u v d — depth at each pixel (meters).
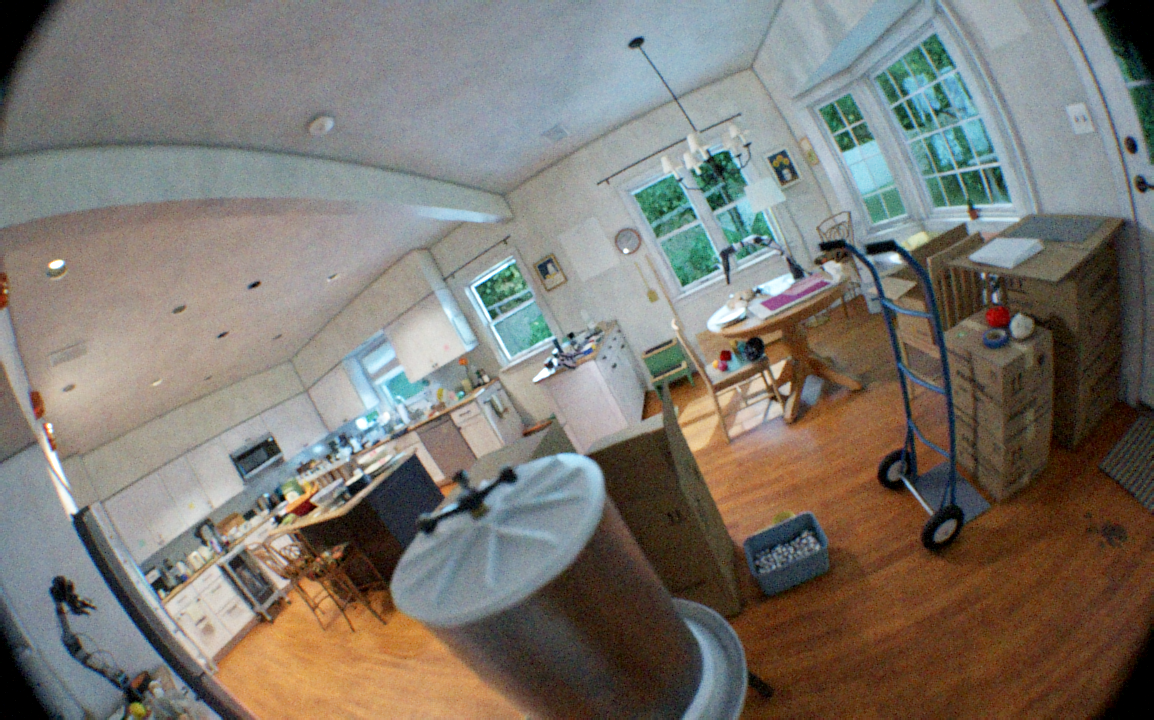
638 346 4.225
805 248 3.518
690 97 3.326
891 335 1.100
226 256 1.750
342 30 0.927
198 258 1.526
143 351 1.696
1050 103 0.446
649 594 0.616
